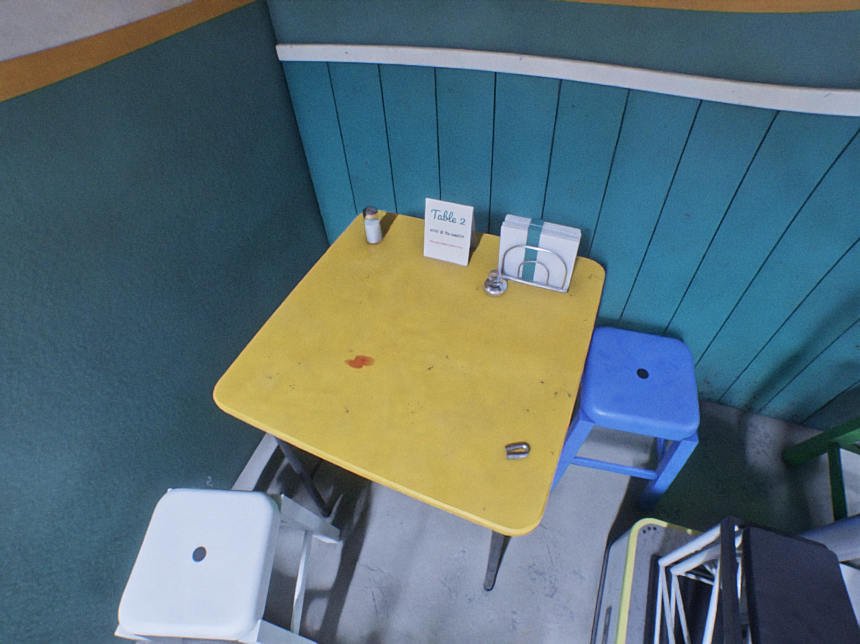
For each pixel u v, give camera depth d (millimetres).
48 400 739
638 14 759
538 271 854
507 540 1220
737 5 698
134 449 951
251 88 1029
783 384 1276
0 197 607
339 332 819
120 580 981
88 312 777
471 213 849
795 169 838
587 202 1095
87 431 826
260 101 1072
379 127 1150
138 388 930
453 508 600
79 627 904
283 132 1193
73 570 858
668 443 1378
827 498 1219
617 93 871
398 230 1011
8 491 709
